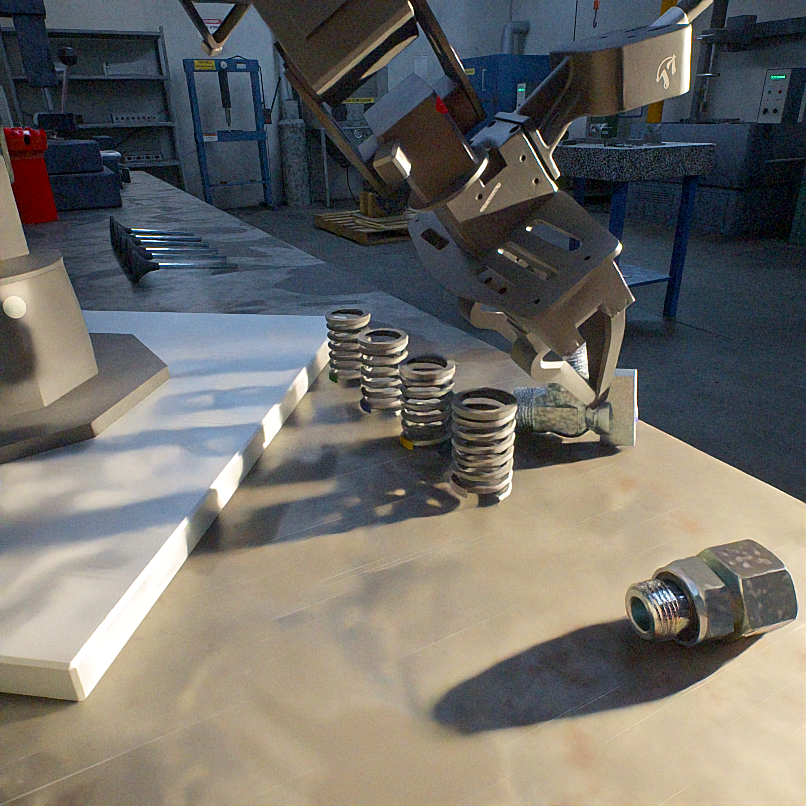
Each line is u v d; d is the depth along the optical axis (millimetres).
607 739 191
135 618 233
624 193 2968
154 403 380
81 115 6527
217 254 871
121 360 423
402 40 237
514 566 264
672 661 217
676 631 211
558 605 243
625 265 3630
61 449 330
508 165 264
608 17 7294
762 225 5731
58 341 366
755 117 6043
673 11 270
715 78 6313
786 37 5645
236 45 7274
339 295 663
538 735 193
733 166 5353
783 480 1931
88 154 1320
